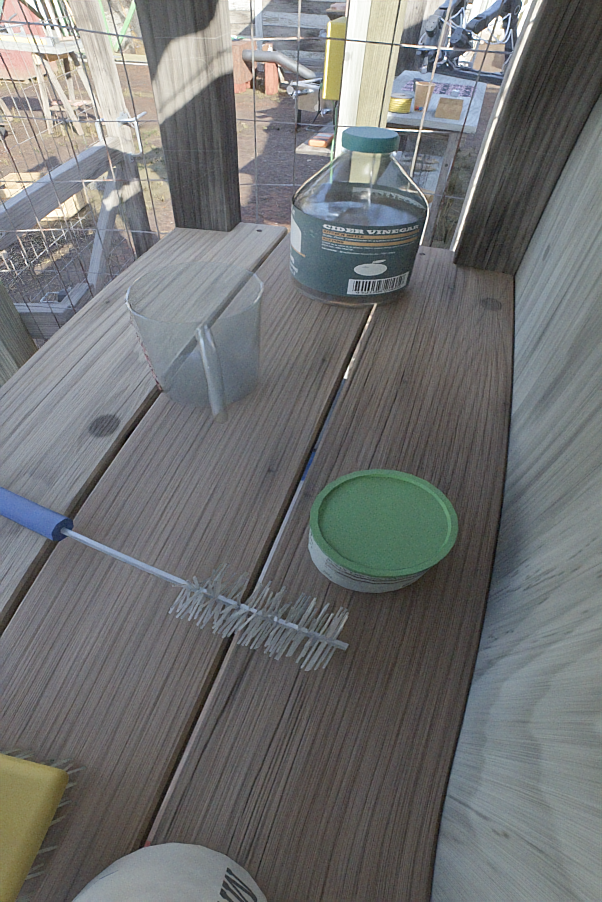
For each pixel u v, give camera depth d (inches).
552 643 6.83
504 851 5.61
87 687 9.08
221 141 16.57
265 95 205.35
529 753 6.01
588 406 8.58
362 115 58.32
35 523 10.53
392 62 51.79
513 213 16.52
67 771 8.02
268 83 201.55
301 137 159.40
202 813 7.70
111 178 53.66
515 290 18.36
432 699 9.14
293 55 237.36
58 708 8.76
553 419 10.34
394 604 10.46
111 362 15.01
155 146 151.84
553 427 10.20
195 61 14.09
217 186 18.46
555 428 10.06
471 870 6.20
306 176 132.42
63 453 12.78
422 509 10.09
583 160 12.46
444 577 10.87
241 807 7.78
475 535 11.56
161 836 7.44
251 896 6.44
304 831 7.56
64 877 7.06
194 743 8.54
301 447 13.07
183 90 15.00
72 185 45.59
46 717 8.63
